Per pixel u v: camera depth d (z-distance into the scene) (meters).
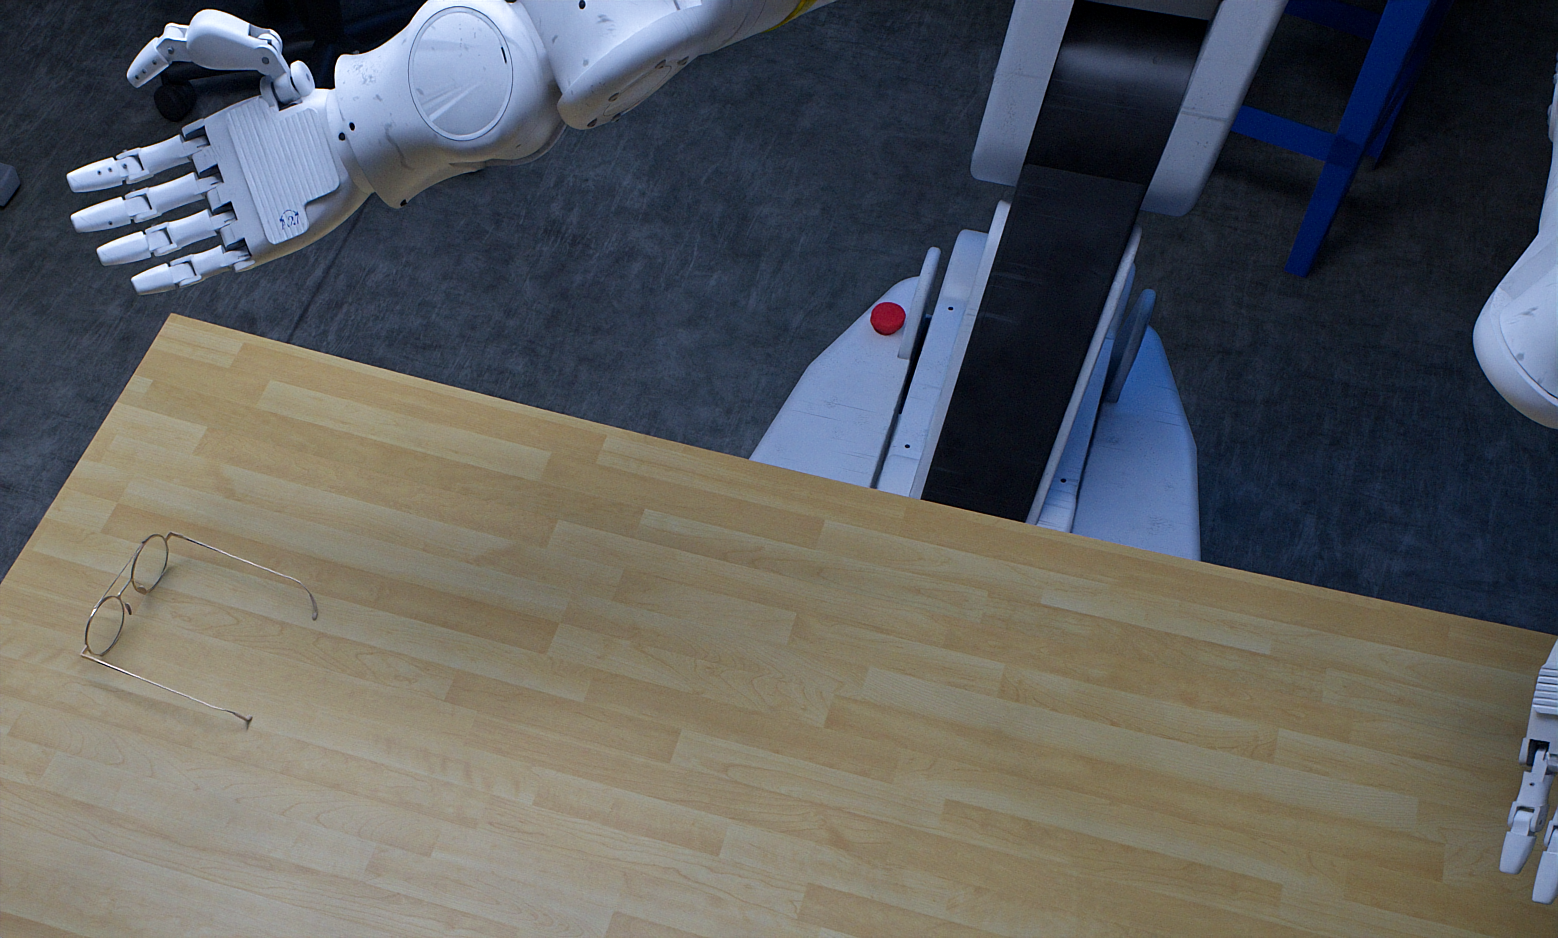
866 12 2.706
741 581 1.190
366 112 0.856
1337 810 1.094
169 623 1.165
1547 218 0.881
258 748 1.113
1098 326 1.441
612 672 1.148
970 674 1.149
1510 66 2.623
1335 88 2.605
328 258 2.421
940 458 1.539
